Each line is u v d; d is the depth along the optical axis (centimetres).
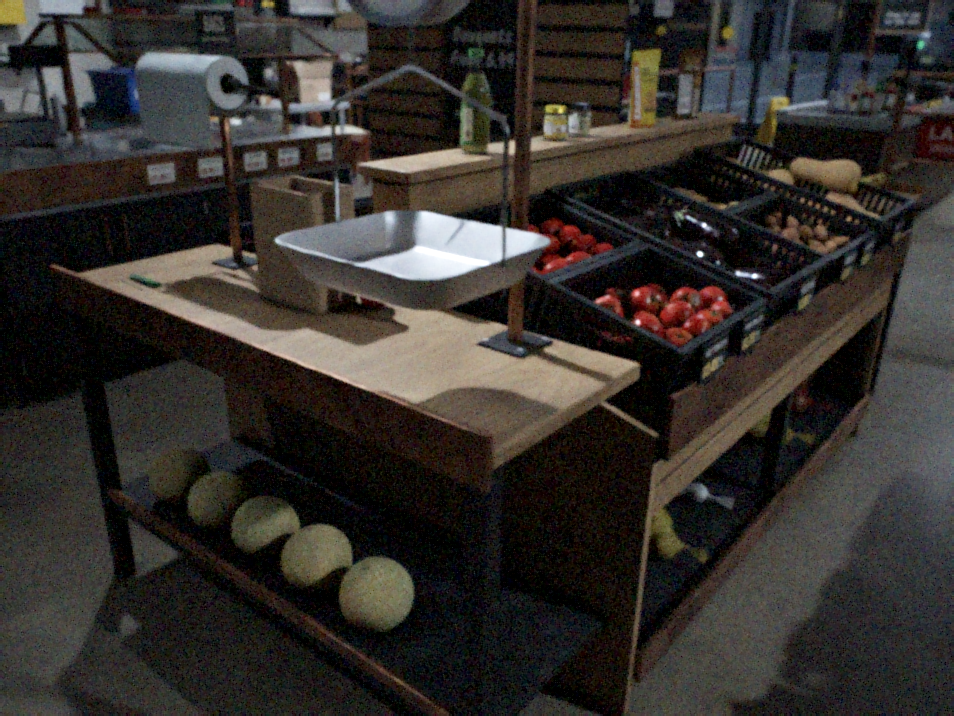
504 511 172.5
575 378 133.7
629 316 172.5
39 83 318.7
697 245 198.3
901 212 242.0
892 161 473.7
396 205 169.3
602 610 162.8
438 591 168.7
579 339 152.0
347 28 1037.2
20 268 283.6
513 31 430.1
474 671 126.5
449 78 465.9
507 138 103.2
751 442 254.4
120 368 331.6
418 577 172.9
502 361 140.0
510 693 143.1
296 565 161.2
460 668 148.5
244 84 164.9
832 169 256.6
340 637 151.3
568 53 415.7
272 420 219.8
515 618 161.3
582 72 412.8
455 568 175.9
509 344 145.9
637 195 235.5
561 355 143.0
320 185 165.5
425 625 159.0
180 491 190.9
